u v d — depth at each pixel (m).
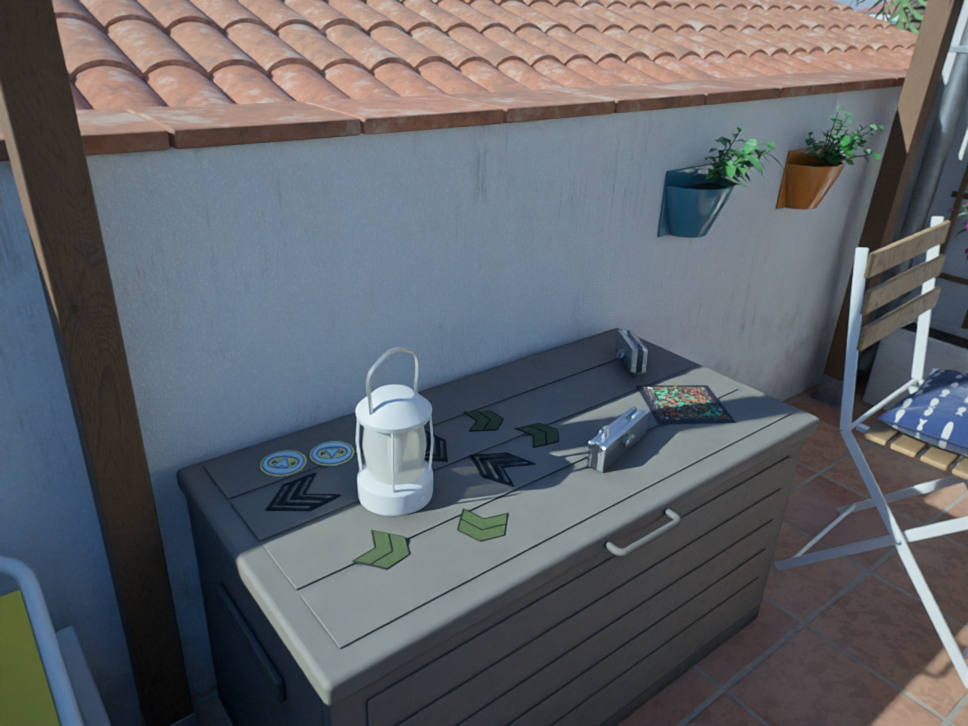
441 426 1.377
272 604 0.972
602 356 1.675
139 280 1.114
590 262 1.734
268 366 1.303
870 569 1.877
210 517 1.127
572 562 1.089
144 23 2.693
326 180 1.241
